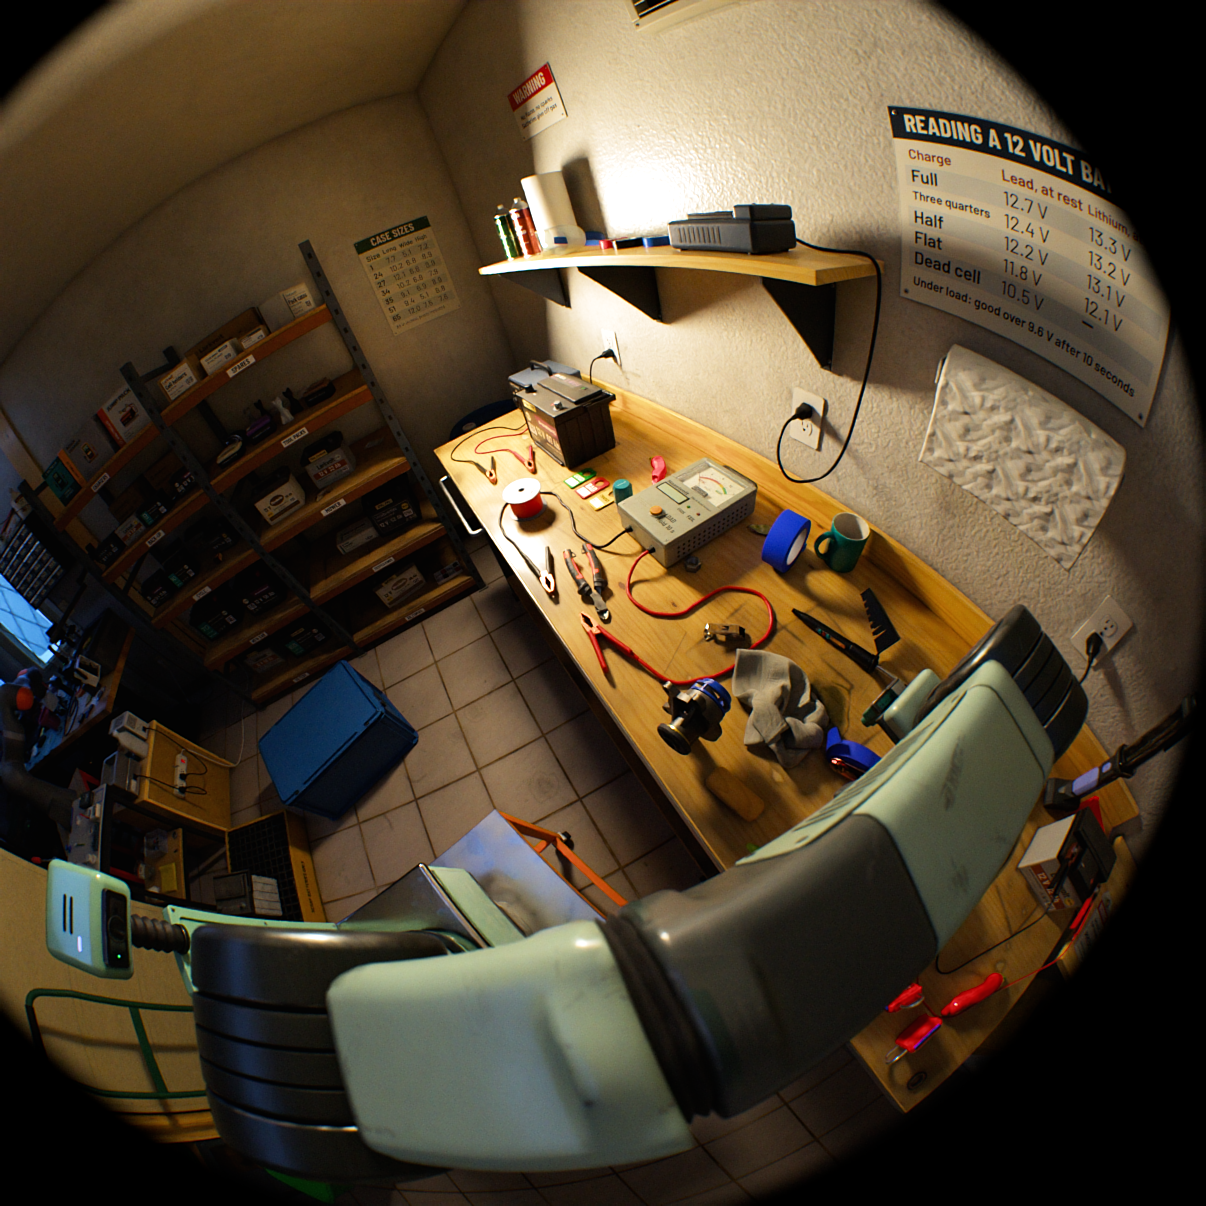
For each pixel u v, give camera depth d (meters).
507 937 0.422
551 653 1.763
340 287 1.430
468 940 0.372
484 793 1.393
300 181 1.049
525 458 1.229
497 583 2.157
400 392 1.849
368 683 1.760
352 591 2.282
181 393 1.059
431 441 2.075
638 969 0.053
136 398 0.982
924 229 0.230
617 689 0.643
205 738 1.921
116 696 1.423
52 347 0.827
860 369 0.480
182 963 0.154
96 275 0.799
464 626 2.014
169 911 0.197
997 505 0.265
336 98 0.770
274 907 1.005
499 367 1.984
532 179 0.742
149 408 0.972
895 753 0.097
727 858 0.405
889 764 0.086
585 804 1.266
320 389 1.358
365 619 2.082
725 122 0.360
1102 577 0.144
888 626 0.454
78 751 1.886
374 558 1.788
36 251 0.374
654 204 0.640
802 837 0.075
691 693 0.496
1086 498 0.130
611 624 0.736
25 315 0.589
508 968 0.056
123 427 1.002
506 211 0.934
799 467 0.737
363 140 1.034
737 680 0.578
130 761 1.090
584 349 1.312
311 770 1.293
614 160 0.624
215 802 1.420
